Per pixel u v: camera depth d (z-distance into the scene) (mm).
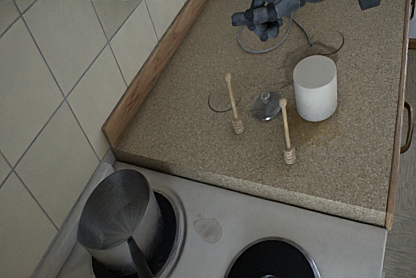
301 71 638
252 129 684
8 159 577
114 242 645
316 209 570
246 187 627
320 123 638
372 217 517
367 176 542
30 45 593
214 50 891
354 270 492
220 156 668
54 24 631
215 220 622
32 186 623
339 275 495
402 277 1284
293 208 586
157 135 763
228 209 627
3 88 557
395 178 523
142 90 844
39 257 649
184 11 964
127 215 675
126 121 806
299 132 641
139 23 834
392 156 550
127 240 548
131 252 528
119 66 791
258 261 541
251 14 516
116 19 767
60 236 673
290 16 869
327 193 548
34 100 611
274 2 505
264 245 553
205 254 587
